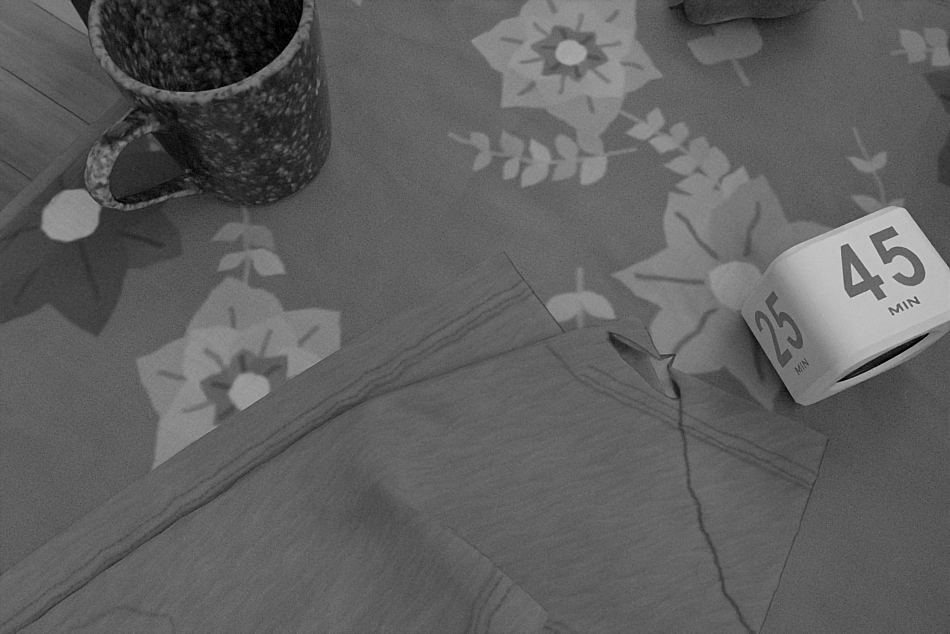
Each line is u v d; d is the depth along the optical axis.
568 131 0.414
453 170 0.405
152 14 0.356
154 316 0.379
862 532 0.338
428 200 0.399
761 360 0.367
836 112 0.416
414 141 0.412
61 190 0.405
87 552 0.337
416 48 0.435
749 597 0.325
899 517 0.340
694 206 0.397
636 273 0.384
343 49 0.435
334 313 0.378
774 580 0.328
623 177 0.403
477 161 0.407
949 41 0.432
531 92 0.422
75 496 0.348
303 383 0.363
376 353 0.368
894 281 0.313
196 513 0.334
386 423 0.343
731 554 0.327
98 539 0.339
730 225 0.392
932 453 0.350
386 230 0.393
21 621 0.327
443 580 0.316
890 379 0.362
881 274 0.314
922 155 0.406
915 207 0.395
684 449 0.347
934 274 0.314
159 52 0.369
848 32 0.435
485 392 0.350
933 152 0.406
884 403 0.359
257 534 0.332
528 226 0.393
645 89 0.423
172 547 0.327
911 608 0.327
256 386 0.365
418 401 0.350
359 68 0.430
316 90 0.349
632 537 0.329
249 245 0.392
